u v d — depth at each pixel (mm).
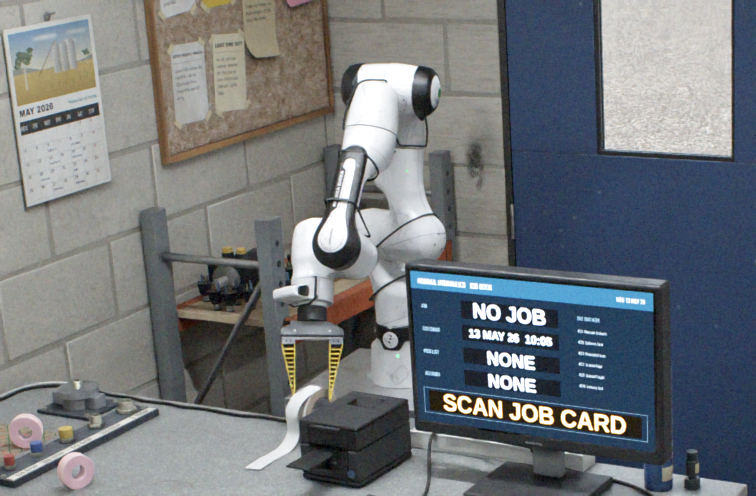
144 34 4265
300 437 3571
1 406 3865
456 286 3147
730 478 4806
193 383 4622
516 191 4839
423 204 3770
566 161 4732
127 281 4329
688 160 4556
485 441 3388
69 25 4007
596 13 4554
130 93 4246
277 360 4250
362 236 3503
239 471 3403
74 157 4079
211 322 4658
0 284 3933
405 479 3317
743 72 4402
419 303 3199
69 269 4133
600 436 3103
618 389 3053
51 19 3970
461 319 3166
